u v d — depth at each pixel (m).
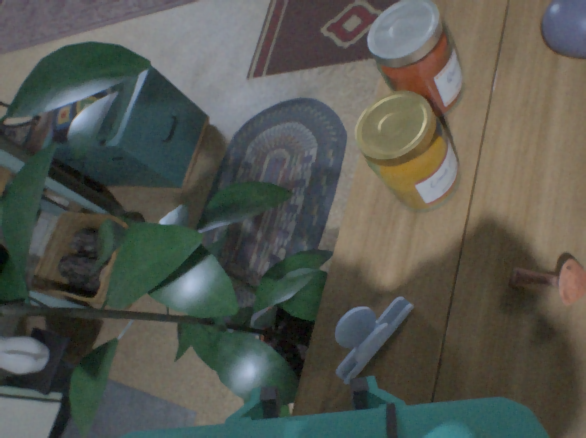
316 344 0.505
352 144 1.543
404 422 0.215
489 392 0.408
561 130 0.458
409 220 0.503
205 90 2.040
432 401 0.433
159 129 1.720
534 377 0.395
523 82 0.495
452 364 0.431
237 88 1.937
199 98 2.040
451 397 0.421
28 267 2.123
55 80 0.482
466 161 0.495
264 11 2.034
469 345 0.429
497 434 0.200
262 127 1.775
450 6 0.578
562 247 0.420
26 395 1.485
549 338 0.400
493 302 0.432
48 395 1.452
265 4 2.048
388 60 0.454
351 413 0.226
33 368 1.436
